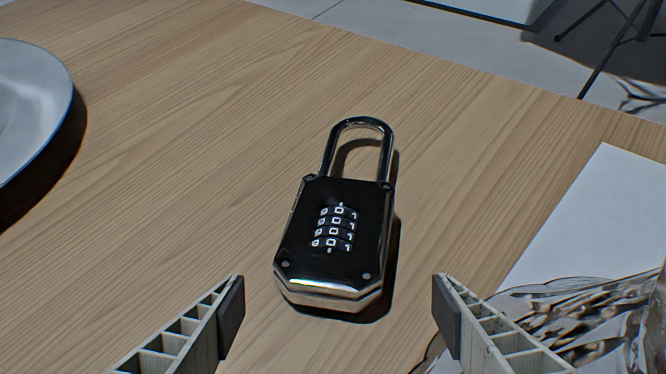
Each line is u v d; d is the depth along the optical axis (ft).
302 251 0.738
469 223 0.885
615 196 0.921
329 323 0.747
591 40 6.496
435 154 1.028
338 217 0.782
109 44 1.439
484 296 0.772
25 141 0.996
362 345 0.718
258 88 1.237
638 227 0.864
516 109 1.136
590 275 0.793
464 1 7.489
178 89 1.246
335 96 1.199
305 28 1.473
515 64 6.109
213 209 0.931
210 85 1.255
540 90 1.190
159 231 0.895
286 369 0.695
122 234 0.892
